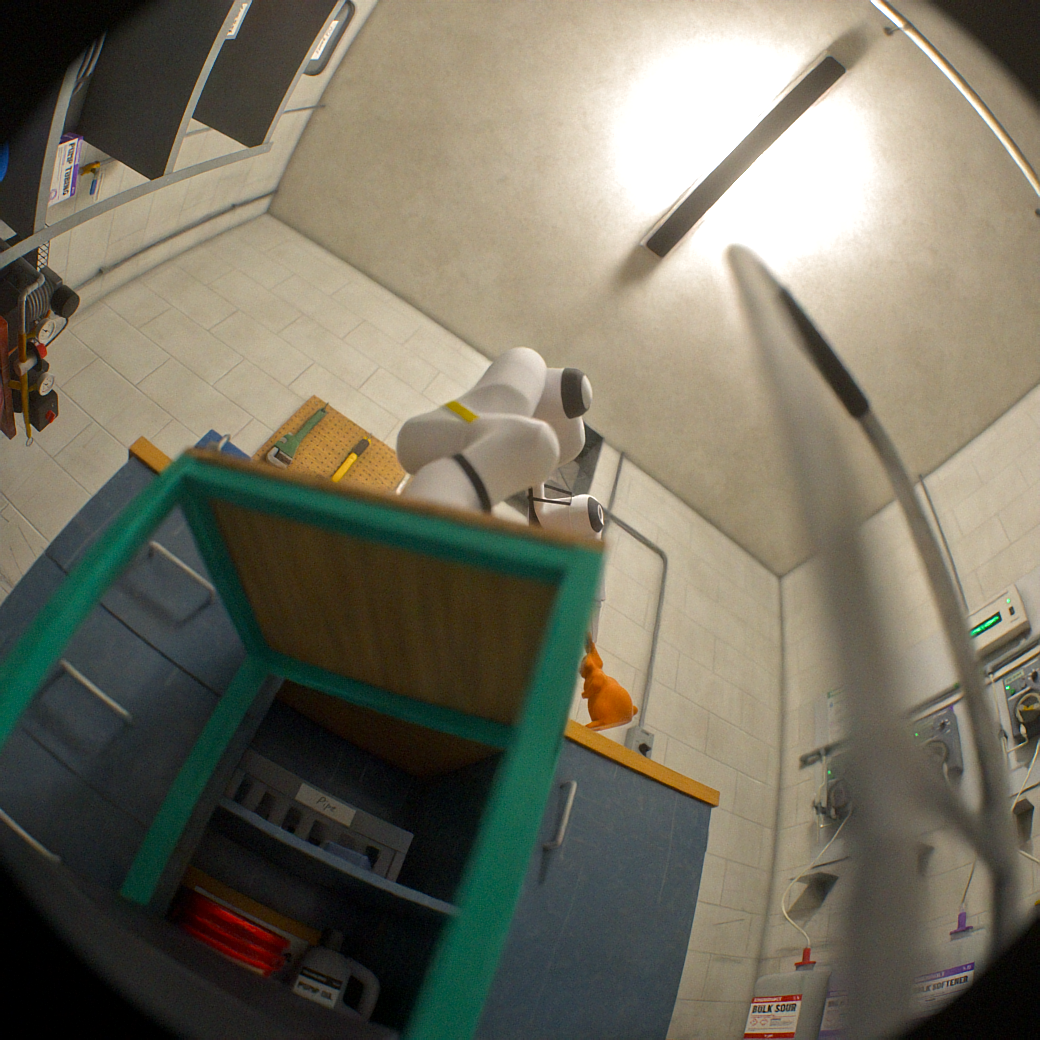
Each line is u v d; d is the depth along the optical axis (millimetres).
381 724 1240
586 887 882
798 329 527
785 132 1699
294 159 2216
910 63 1321
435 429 870
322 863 723
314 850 706
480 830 1006
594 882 896
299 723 1330
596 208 2148
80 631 649
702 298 2290
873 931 69
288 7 965
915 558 2297
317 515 516
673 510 2899
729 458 2761
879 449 569
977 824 151
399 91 1937
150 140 911
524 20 1644
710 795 1157
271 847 811
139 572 761
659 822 1051
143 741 631
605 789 1034
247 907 785
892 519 2580
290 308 2166
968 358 2047
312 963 701
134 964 226
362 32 1748
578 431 1292
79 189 1097
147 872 487
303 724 1335
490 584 560
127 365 1567
